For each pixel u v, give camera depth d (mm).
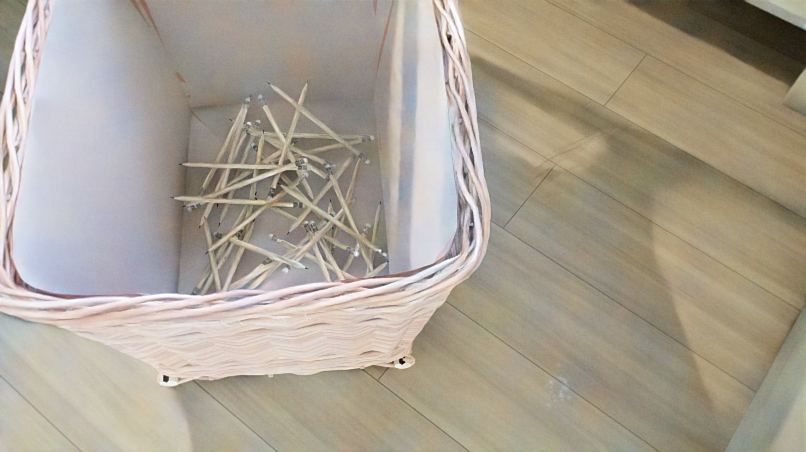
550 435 950
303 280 1019
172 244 998
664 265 1079
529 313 1036
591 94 1240
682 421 964
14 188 709
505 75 1257
